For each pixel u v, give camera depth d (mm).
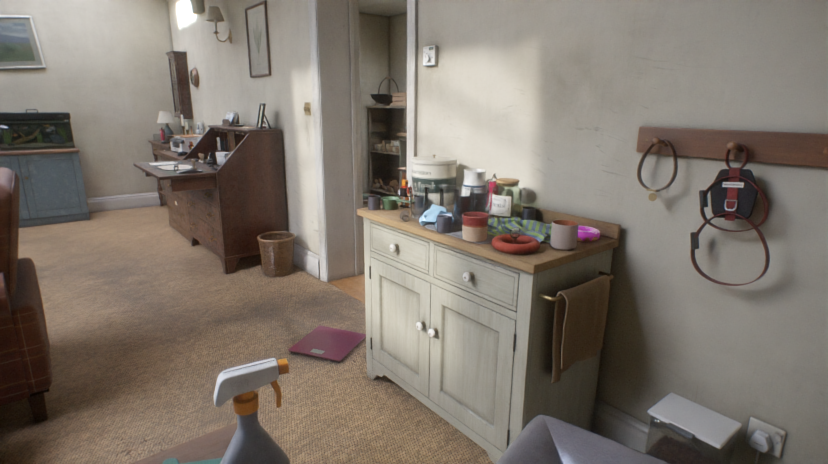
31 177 4799
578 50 1642
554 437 770
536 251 1463
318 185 3276
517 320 1448
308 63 3156
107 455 1725
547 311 1458
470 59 2035
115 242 4361
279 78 3538
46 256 3948
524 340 1438
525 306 1414
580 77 1651
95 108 5369
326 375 2247
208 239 3817
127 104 5549
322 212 3302
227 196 3461
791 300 1274
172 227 4904
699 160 1397
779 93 1226
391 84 6738
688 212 1443
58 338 2578
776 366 1325
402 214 1831
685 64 1387
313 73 3089
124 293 3195
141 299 3099
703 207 1350
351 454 1740
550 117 1770
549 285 1436
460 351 1687
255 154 3524
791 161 1214
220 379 622
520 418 1501
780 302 1294
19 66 4885
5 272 1752
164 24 5615
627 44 1508
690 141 1392
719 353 1436
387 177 6757
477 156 2090
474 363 1638
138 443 1788
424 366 1865
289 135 3554
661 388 1595
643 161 1484
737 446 1436
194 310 2941
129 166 5690
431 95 2262
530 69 1806
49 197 4922
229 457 647
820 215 1199
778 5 1200
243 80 4105
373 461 1707
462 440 1818
